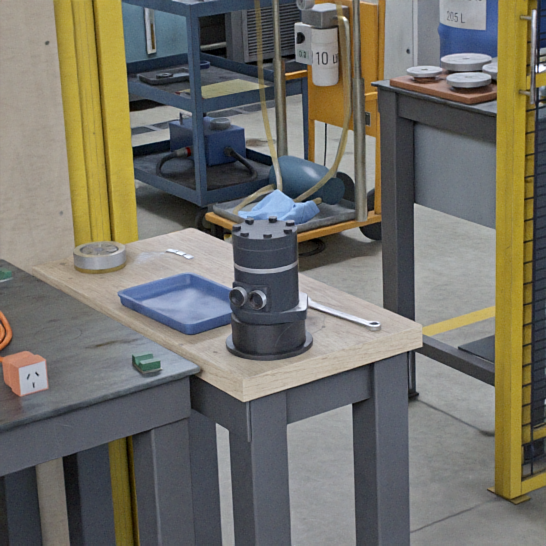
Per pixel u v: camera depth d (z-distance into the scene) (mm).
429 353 4219
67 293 2652
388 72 7602
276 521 2351
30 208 2818
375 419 2420
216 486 3010
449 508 3761
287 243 2267
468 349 4152
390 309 4299
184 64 6489
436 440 4116
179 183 5981
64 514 3023
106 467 2852
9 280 2680
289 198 5579
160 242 2846
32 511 2862
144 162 6376
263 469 2312
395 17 7469
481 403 4327
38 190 2818
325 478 3933
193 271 2686
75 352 2355
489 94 3874
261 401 2278
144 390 2253
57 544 3031
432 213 6009
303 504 3807
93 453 2828
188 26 5576
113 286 2630
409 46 7430
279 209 5569
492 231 5768
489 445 4076
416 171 4199
